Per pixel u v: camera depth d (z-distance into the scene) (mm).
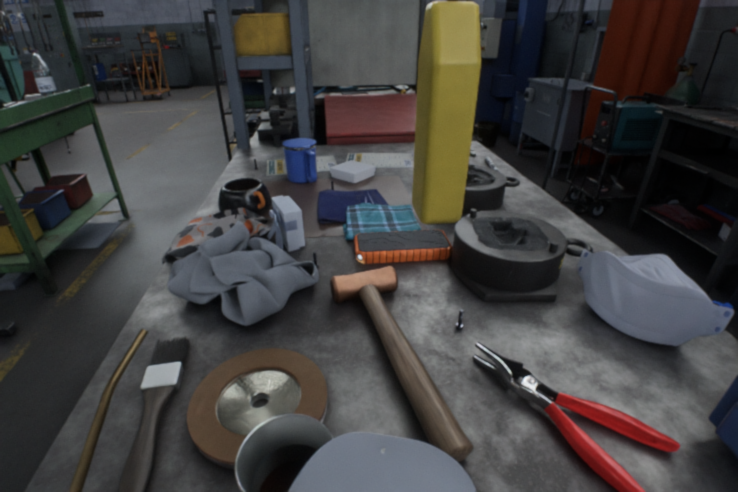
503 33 4533
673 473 353
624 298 516
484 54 4409
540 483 350
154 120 6041
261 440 327
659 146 2400
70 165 4070
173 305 582
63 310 1935
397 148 1325
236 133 1338
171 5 8699
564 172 3778
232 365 459
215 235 728
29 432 1328
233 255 559
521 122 4426
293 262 634
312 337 523
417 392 411
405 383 427
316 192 975
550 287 595
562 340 515
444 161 391
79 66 2356
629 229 2711
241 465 300
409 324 546
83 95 2372
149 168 3931
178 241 730
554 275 594
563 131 3403
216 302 589
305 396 421
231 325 544
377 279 582
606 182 3031
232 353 497
